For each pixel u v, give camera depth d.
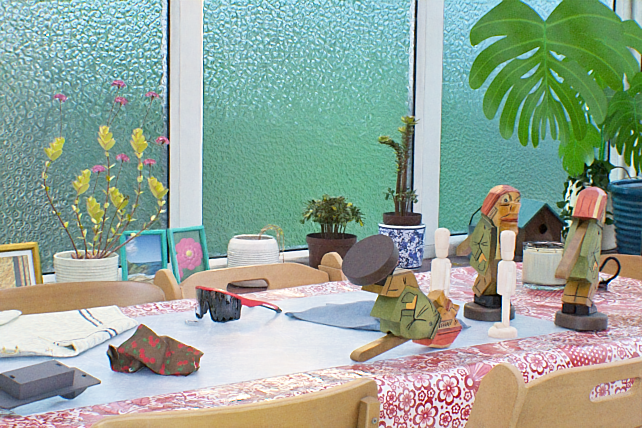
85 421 1.999
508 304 2.597
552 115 4.257
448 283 2.599
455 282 3.166
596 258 2.701
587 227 2.688
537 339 2.595
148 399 2.137
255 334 2.595
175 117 3.846
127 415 1.906
